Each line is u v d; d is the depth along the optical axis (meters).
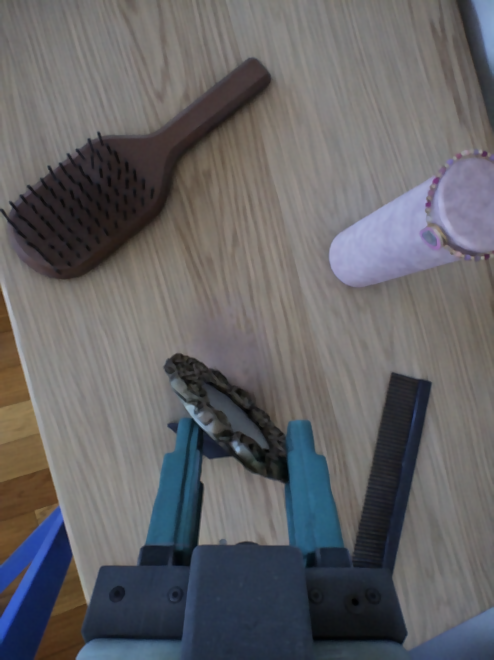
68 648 0.946
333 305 0.330
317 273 0.328
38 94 0.287
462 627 0.672
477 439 0.354
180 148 0.298
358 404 0.330
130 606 0.123
